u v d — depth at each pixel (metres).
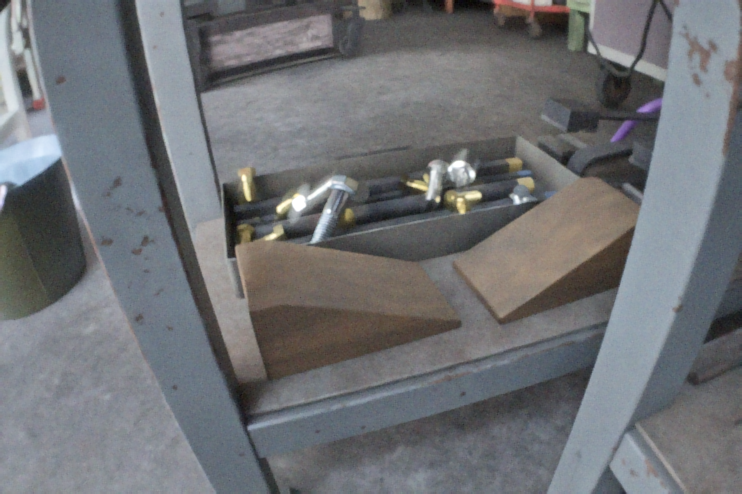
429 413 0.391
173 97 0.478
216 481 0.368
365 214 0.525
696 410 0.295
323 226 0.471
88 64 0.179
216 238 0.541
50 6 0.157
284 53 1.986
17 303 0.721
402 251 0.469
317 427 0.363
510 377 0.394
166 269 0.251
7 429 0.553
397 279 0.421
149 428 0.561
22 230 0.660
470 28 2.661
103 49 0.178
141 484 0.499
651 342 0.255
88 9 0.165
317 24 1.994
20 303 0.724
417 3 3.875
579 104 0.606
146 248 0.240
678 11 0.174
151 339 0.274
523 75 1.736
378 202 0.533
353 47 2.049
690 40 0.174
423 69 1.831
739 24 0.142
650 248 0.242
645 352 0.262
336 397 0.363
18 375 0.635
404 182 0.549
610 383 0.301
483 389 0.393
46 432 0.553
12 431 0.551
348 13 3.112
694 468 0.260
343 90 1.636
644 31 0.972
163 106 0.480
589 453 0.340
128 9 0.185
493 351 0.382
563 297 0.412
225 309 0.441
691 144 0.195
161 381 0.294
